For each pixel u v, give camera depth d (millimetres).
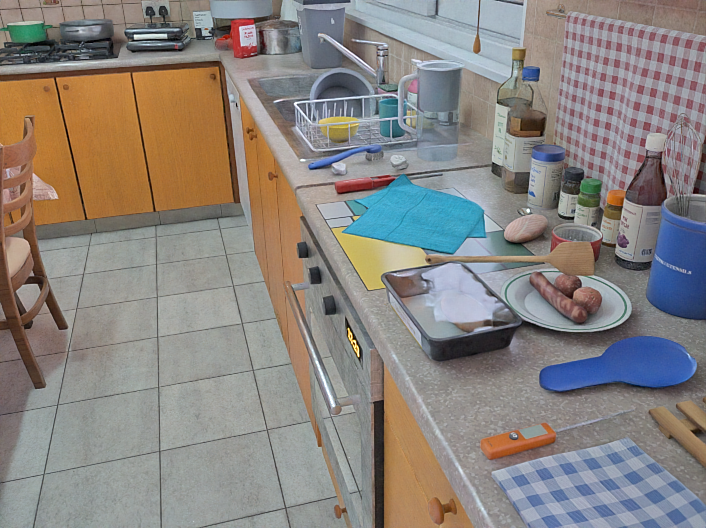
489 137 1897
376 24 2713
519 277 1110
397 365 928
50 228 3569
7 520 1862
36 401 2336
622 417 817
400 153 1795
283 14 3739
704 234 951
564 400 848
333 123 1772
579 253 1035
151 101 3369
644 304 1058
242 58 3185
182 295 2999
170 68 3344
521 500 691
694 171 1083
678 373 882
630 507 684
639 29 1166
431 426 814
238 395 2343
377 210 1416
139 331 2735
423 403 849
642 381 872
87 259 3353
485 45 1965
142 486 1966
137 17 3717
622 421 810
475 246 1261
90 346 2642
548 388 859
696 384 872
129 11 3693
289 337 2273
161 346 2632
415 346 965
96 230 3650
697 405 834
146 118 3399
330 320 1388
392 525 1197
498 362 925
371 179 1545
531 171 1409
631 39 1189
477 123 1960
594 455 747
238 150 3297
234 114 3228
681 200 1044
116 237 3590
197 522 1842
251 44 3198
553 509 681
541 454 763
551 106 1561
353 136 1965
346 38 3247
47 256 3394
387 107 1842
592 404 840
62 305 2940
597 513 678
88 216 3537
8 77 3165
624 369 892
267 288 2790
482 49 1988
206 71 3378
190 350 2602
